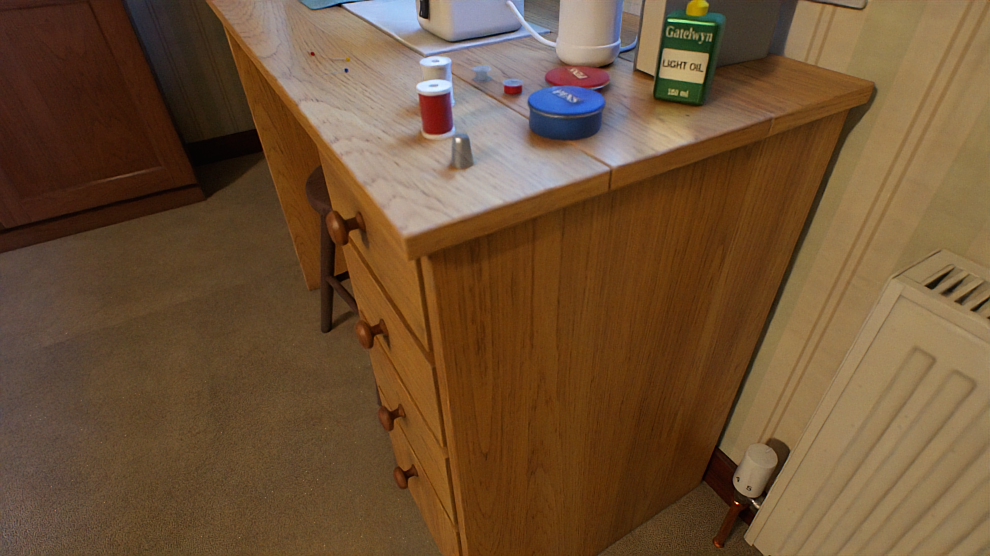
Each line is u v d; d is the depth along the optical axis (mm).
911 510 554
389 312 547
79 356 1323
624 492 827
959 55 489
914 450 529
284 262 1613
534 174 399
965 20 477
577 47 570
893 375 517
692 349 676
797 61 594
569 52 578
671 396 721
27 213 1635
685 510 983
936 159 532
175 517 994
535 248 423
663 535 949
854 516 619
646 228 486
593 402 614
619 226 464
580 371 561
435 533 831
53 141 1574
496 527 658
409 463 819
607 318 533
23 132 1528
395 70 599
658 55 490
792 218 625
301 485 1039
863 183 600
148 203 1821
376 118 491
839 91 519
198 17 1883
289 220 1358
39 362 1310
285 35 727
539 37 647
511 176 398
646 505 918
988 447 465
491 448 552
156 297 1496
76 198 1680
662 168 436
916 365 499
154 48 1866
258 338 1360
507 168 408
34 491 1041
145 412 1185
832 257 662
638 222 475
